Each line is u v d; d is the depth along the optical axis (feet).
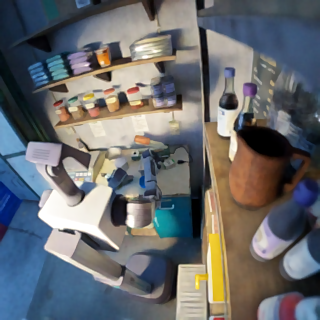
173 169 4.453
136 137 4.474
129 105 4.072
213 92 3.939
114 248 2.123
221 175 1.619
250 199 1.154
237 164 1.149
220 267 1.546
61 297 4.724
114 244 2.007
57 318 4.182
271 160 0.917
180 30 3.050
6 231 7.026
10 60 3.457
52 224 2.003
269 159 0.921
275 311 0.563
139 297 4.019
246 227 1.211
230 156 1.633
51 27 2.453
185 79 3.788
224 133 1.888
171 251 5.583
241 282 0.944
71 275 5.314
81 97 4.255
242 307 0.832
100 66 3.253
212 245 1.730
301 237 1.041
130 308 4.384
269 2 0.264
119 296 4.687
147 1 2.387
